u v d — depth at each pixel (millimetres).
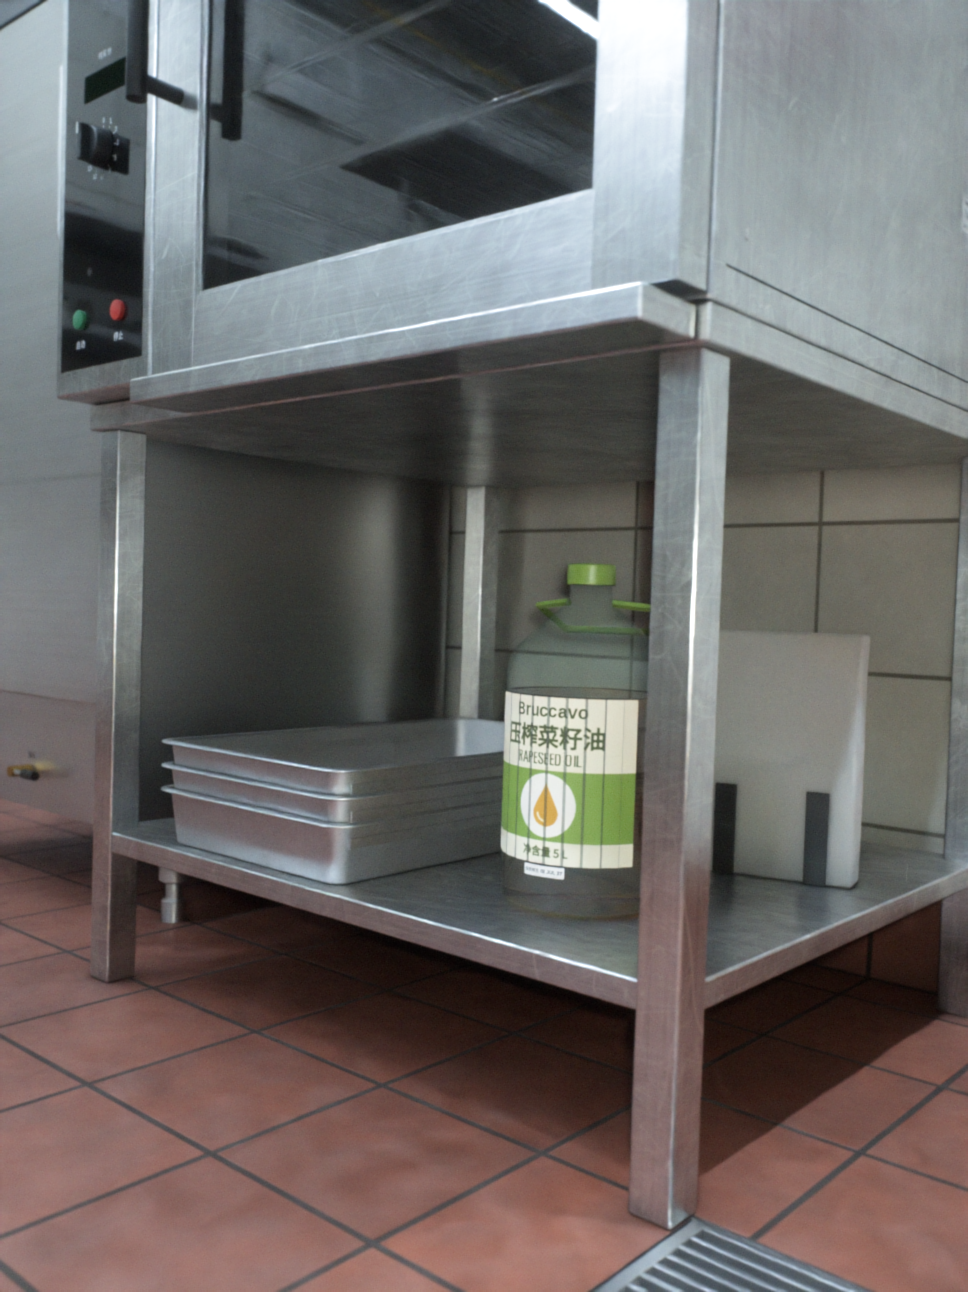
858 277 1031
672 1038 880
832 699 1231
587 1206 917
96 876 1420
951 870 1340
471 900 1130
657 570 887
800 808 1248
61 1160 964
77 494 1663
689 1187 901
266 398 1156
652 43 823
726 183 853
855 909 1144
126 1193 914
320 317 1059
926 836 1485
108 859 1402
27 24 1752
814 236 963
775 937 1035
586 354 911
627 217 838
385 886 1175
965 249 1225
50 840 2215
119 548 1392
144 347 1248
